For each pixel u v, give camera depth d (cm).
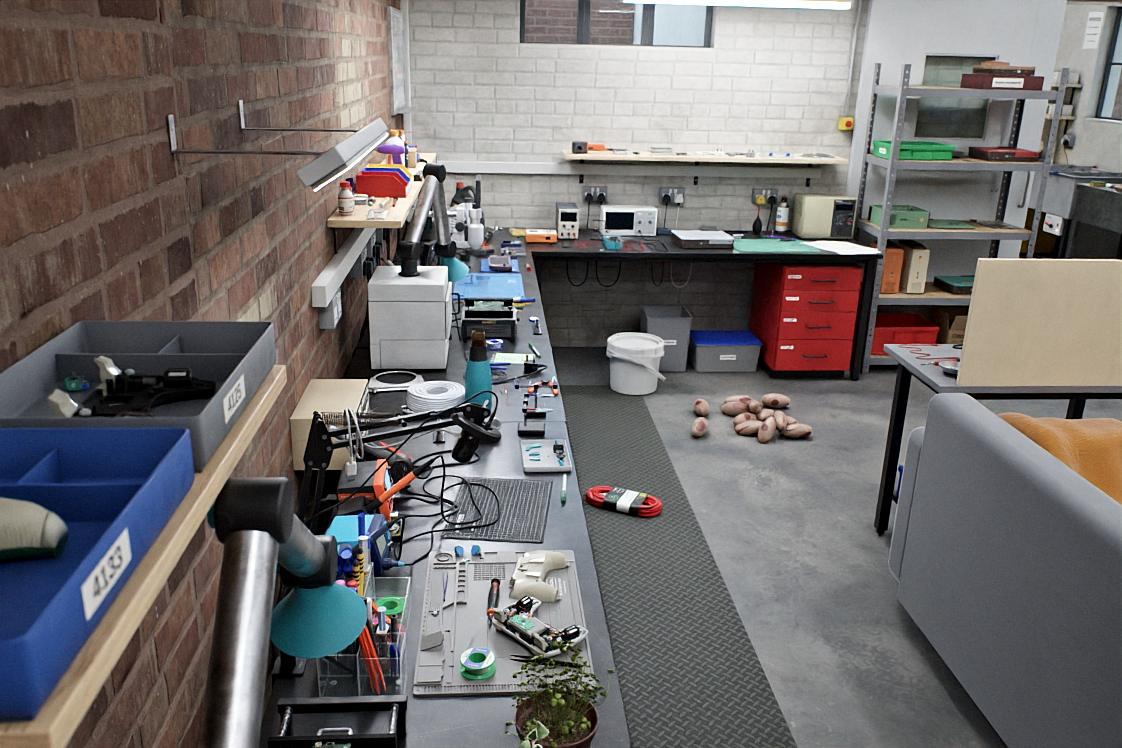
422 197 305.5
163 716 137.2
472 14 510.3
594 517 366.7
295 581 110.8
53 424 79.0
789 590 320.2
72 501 71.2
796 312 512.2
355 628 117.0
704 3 472.0
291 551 96.5
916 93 491.0
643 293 569.7
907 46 526.2
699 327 579.6
